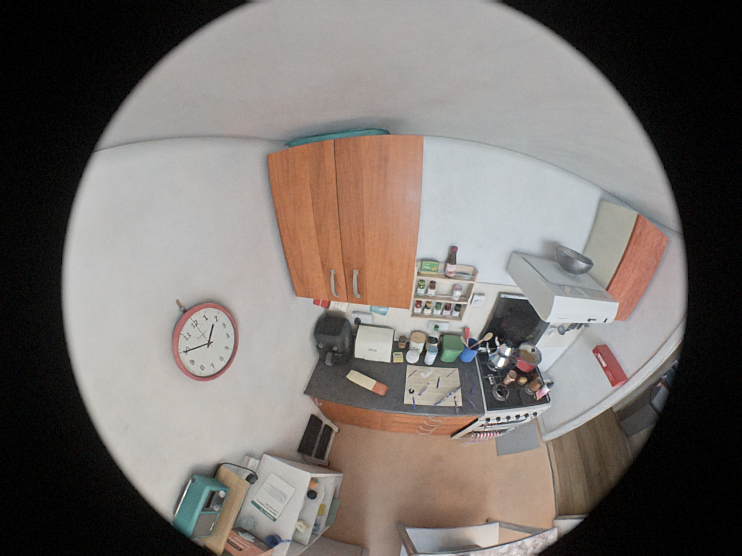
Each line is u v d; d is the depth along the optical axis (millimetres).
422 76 191
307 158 532
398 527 648
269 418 686
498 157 626
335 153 514
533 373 1005
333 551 399
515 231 808
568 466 675
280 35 68
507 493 743
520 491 708
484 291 1049
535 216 727
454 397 977
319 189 596
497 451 1140
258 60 100
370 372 1195
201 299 399
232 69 96
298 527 387
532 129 285
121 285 158
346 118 441
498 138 471
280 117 341
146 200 187
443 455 1236
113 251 131
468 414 881
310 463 1059
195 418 312
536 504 519
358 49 122
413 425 1166
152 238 227
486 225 835
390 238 663
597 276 602
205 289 413
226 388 469
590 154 230
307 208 645
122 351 147
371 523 725
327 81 207
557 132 230
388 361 1254
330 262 769
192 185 303
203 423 335
